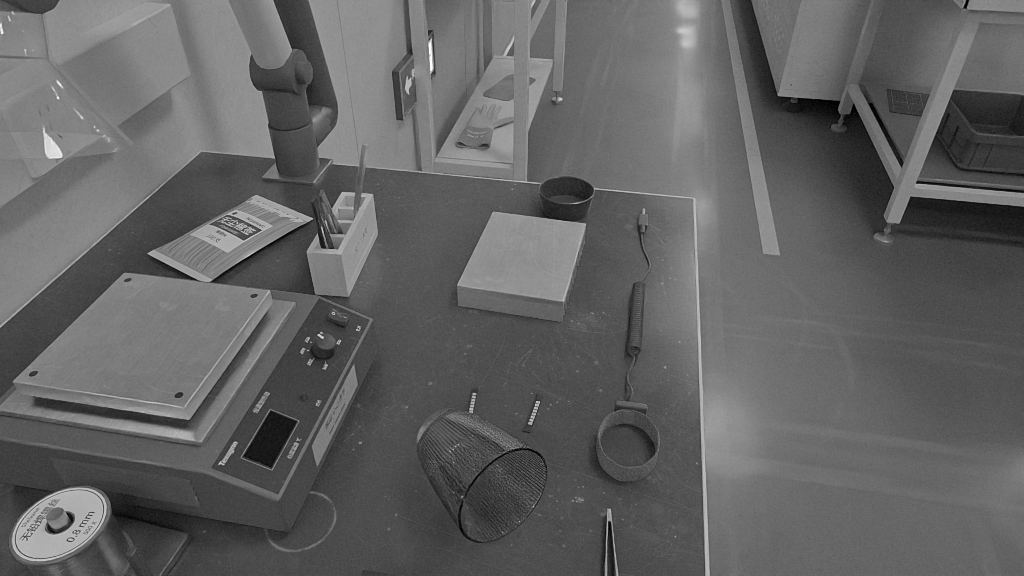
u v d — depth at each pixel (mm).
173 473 545
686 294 827
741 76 3352
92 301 810
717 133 2871
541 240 860
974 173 2180
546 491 611
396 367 729
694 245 908
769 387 1754
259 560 558
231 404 591
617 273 859
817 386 1758
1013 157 2142
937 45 2723
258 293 662
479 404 690
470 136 2393
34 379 573
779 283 2087
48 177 844
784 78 2899
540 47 3646
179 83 1066
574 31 3845
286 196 996
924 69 2783
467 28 2778
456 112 2760
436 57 2400
